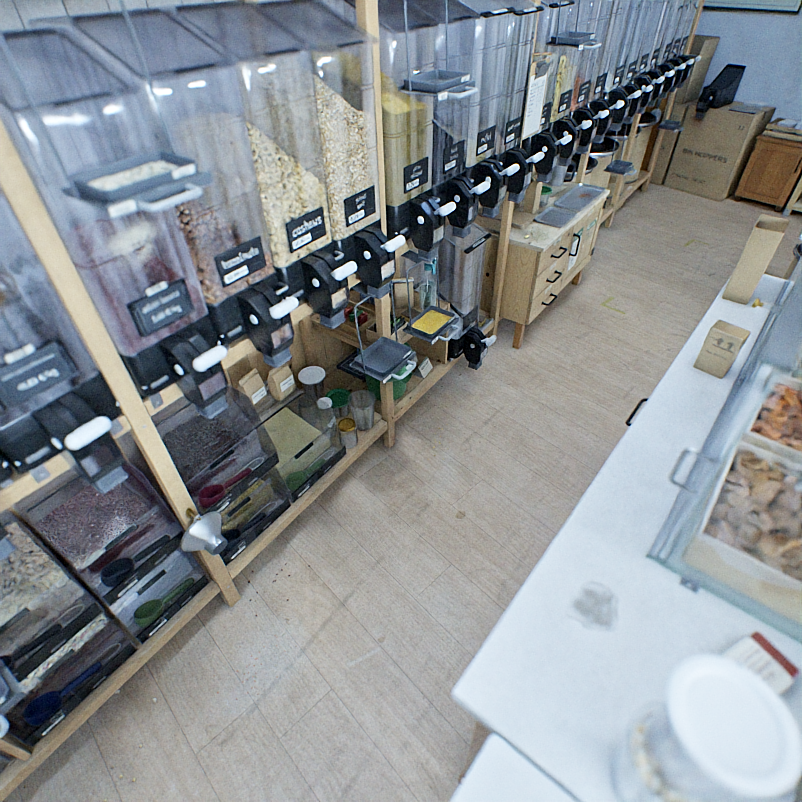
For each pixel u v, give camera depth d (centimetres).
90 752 141.0
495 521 195.7
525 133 202.3
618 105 249.5
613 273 340.0
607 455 220.1
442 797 132.7
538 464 216.7
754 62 406.5
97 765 138.7
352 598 173.3
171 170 80.4
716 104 399.4
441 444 226.0
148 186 78.6
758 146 399.2
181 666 157.5
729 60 417.2
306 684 153.3
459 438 228.6
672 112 425.7
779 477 94.5
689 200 433.4
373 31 123.2
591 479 210.4
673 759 52.3
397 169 148.1
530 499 203.2
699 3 359.5
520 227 249.3
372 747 141.1
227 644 162.3
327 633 164.6
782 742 47.3
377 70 129.4
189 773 137.1
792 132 383.3
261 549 172.3
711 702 50.0
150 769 137.9
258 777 136.3
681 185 447.5
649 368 264.4
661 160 449.5
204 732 144.3
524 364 268.0
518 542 188.7
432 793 133.4
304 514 199.0
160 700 150.5
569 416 238.4
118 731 144.7
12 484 95.1
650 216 409.3
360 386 230.1
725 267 344.6
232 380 192.8
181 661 158.6
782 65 395.3
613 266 347.2
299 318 142.3
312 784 135.1
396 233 160.1
